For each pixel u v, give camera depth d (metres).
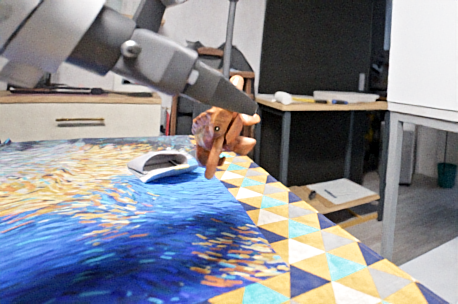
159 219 0.344
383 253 1.042
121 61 0.203
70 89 1.097
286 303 0.234
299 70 2.101
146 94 1.275
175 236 0.313
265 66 1.943
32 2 0.165
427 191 2.508
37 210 0.335
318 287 0.258
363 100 2.001
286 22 2.036
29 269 0.246
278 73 2.002
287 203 0.443
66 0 0.177
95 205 0.358
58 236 0.290
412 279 0.277
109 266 0.253
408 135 2.632
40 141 0.594
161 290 0.231
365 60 2.482
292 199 0.460
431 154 2.951
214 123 0.282
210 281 0.249
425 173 2.983
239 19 1.900
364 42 2.475
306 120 2.136
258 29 1.983
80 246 0.277
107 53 0.204
